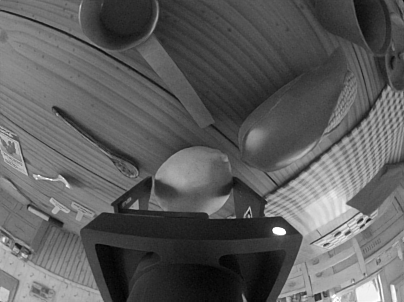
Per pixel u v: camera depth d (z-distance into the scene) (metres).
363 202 0.228
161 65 0.103
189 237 0.057
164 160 0.198
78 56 0.115
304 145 0.094
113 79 0.133
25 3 0.059
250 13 0.082
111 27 0.094
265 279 0.065
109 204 0.282
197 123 0.152
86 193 0.267
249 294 0.073
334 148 0.151
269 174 0.198
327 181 0.193
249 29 0.092
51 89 0.138
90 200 0.281
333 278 0.482
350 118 0.119
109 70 0.127
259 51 0.103
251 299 0.073
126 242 0.059
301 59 0.097
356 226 0.320
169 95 0.143
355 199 0.219
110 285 0.070
